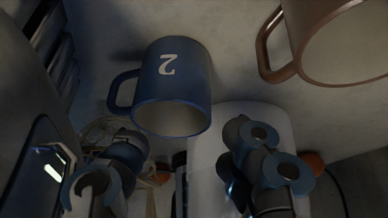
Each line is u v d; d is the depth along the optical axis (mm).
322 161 508
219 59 285
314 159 504
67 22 246
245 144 115
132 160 124
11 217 111
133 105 223
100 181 105
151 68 232
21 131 114
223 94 348
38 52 198
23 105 115
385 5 156
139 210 794
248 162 112
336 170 643
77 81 327
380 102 349
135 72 277
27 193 123
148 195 341
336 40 175
